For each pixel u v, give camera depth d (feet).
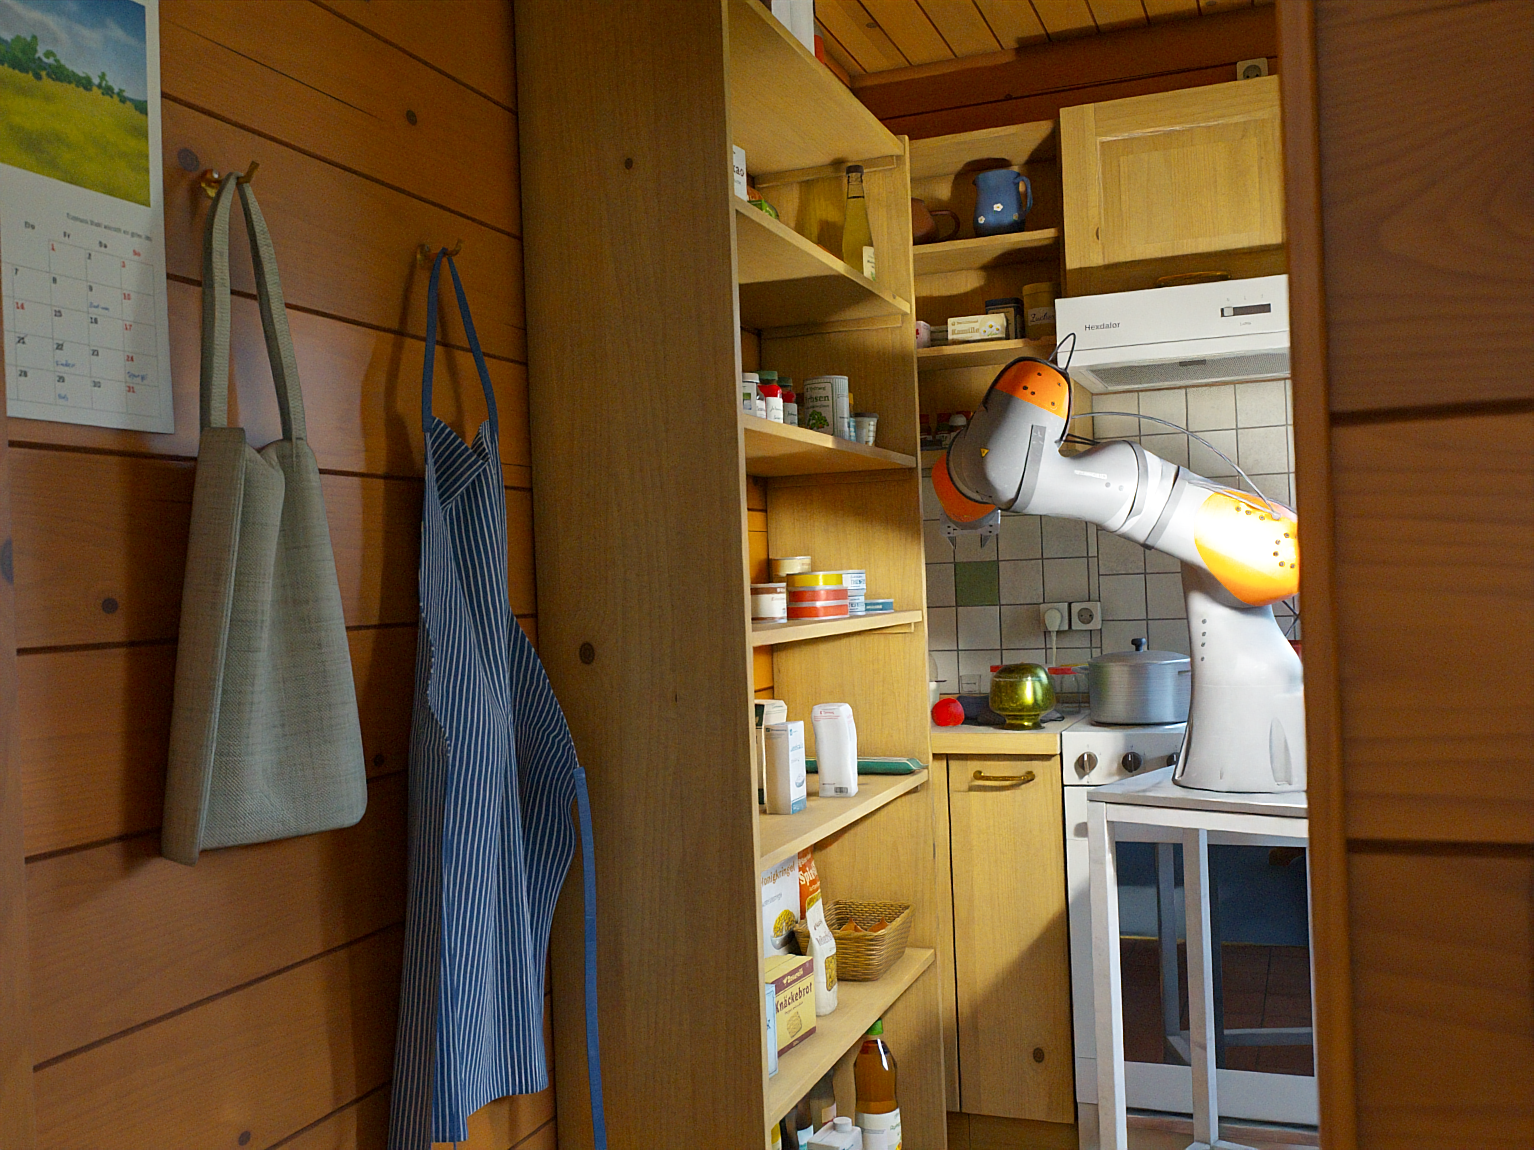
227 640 4.440
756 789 6.122
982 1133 9.309
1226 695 7.120
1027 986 8.973
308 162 5.090
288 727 4.667
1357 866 1.895
